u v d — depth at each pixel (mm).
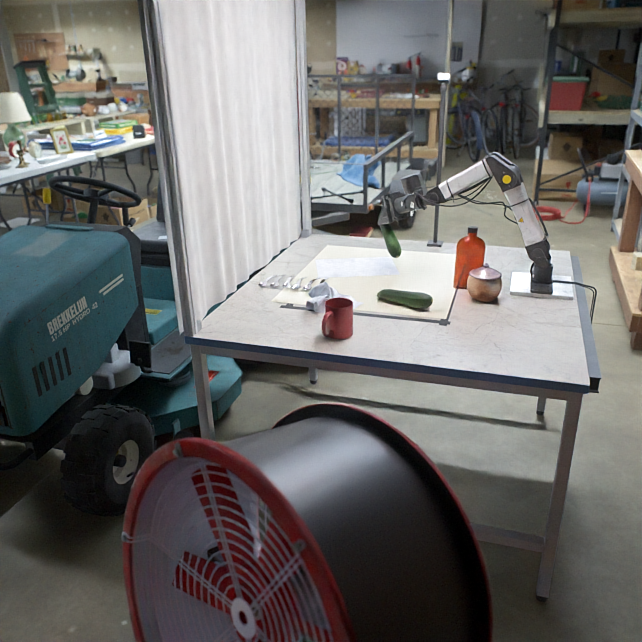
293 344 1762
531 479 2357
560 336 1776
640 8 5425
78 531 2150
